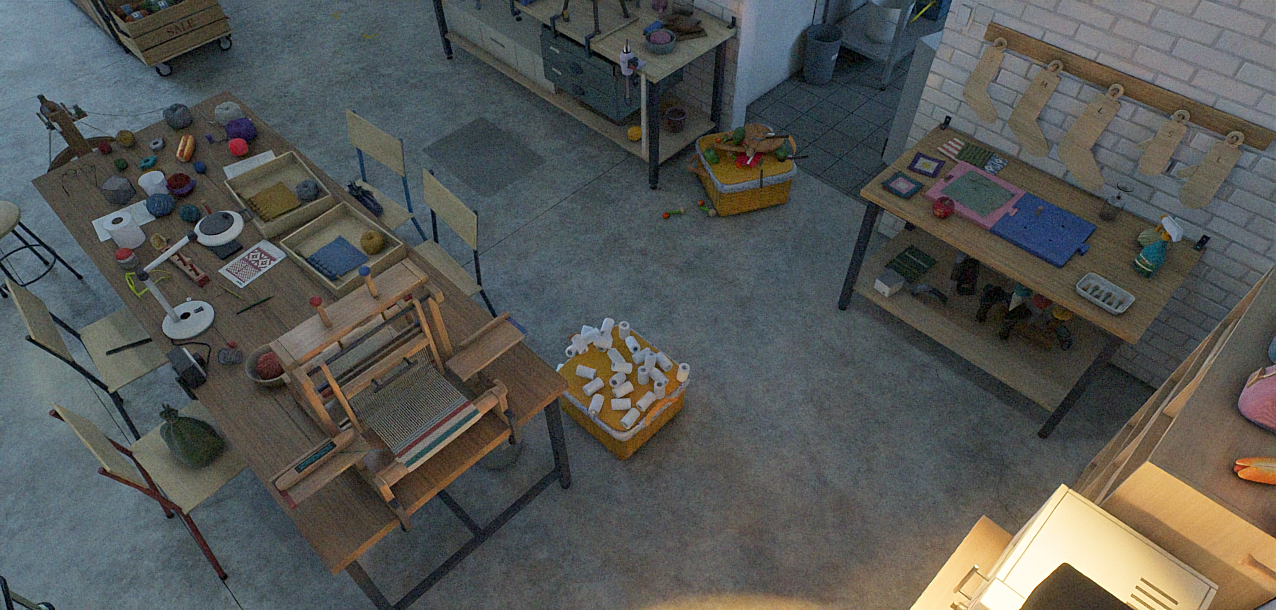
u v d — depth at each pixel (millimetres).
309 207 3008
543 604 2806
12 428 3344
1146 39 2585
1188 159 2702
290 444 2403
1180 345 3125
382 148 3321
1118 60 2684
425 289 2209
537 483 2936
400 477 2177
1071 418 3238
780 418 3275
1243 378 1849
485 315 2712
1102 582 1700
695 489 3078
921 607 2000
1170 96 2612
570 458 3180
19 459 3245
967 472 3094
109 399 3427
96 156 3333
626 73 3623
